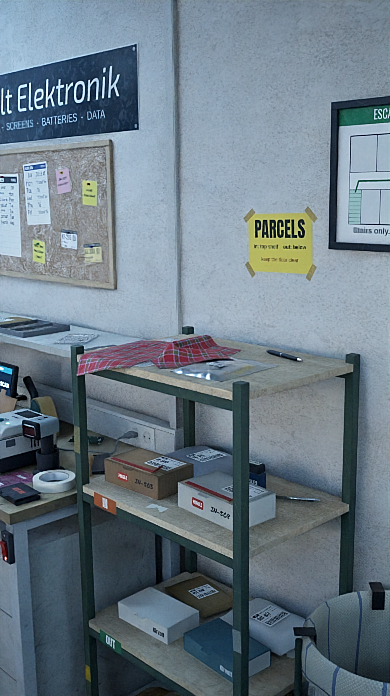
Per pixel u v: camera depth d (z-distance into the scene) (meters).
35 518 2.013
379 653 1.780
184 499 1.840
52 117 2.607
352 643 1.767
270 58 1.917
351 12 1.734
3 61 2.780
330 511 1.821
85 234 2.558
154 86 2.231
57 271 2.707
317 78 1.826
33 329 2.539
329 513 1.811
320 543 2.029
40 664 2.139
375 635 1.777
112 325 2.539
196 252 2.206
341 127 1.789
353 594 1.756
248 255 2.065
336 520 1.979
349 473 1.846
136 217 2.373
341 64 1.773
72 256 2.629
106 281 2.513
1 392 2.488
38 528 2.189
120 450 2.397
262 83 1.946
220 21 2.016
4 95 2.801
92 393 2.678
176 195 2.213
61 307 2.738
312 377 1.693
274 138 1.944
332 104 1.787
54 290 2.755
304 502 1.876
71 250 2.628
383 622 1.768
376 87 1.717
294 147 1.904
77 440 1.985
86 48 2.429
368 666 1.793
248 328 2.104
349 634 1.756
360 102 1.733
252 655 1.834
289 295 1.984
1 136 2.855
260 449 2.137
